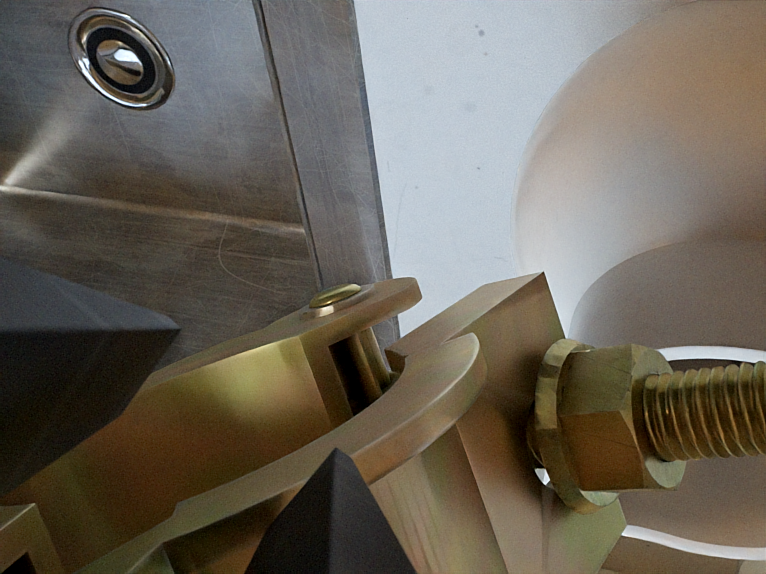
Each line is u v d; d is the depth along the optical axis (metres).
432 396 0.082
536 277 0.125
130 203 0.717
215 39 0.571
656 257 0.218
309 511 0.057
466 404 0.085
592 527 0.124
